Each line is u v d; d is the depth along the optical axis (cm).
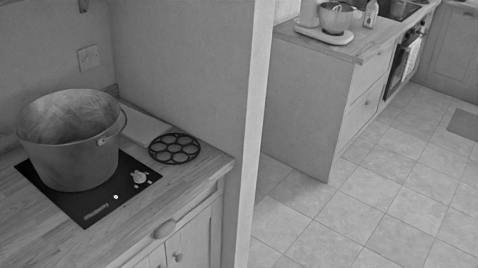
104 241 103.2
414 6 305.3
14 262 94.9
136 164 129.4
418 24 301.7
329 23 220.5
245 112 124.4
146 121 149.0
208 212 144.4
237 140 132.2
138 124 147.2
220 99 128.7
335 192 258.2
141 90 153.2
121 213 111.9
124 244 104.1
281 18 248.3
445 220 241.0
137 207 114.3
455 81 365.6
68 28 134.3
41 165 109.5
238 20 110.7
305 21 233.3
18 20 118.3
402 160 290.1
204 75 128.4
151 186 122.0
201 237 149.4
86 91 128.0
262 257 212.6
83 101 129.6
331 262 211.9
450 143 312.1
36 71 130.6
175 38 129.2
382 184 266.9
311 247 219.9
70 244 101.4
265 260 211.1
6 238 100.8
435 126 332.0
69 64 140.5
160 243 126.2
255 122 131.5
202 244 152.4
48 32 128.6
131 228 107.7
